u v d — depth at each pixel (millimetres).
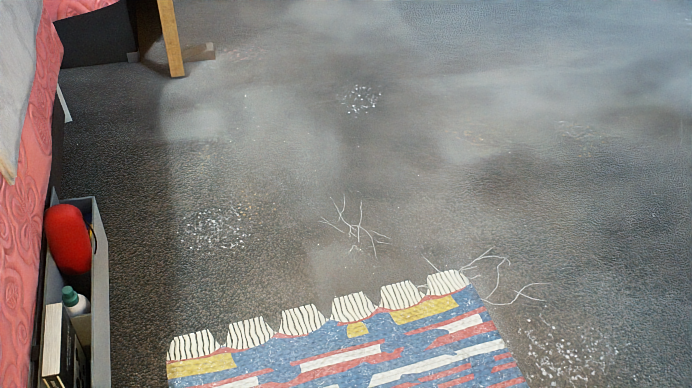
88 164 1301
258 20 1760
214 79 1544
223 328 1039
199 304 1070
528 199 1305
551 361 1031
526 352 1041
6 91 699
